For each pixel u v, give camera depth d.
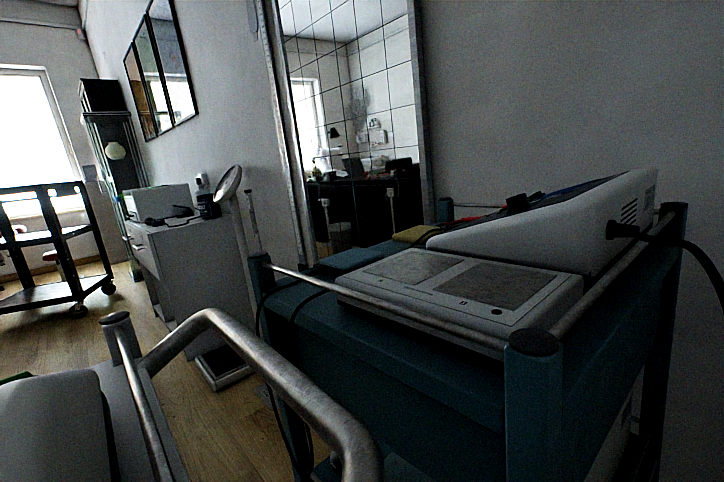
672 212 0.451
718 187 0.514
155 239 1.751
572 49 0.602
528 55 0.655
